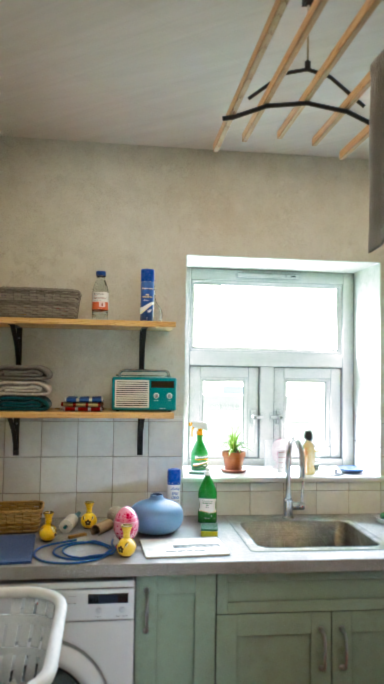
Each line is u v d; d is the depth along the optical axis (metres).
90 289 2.548
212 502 2.427
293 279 2.974
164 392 2.374
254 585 2.001
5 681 1.097
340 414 3.000
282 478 2.596
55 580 1.916
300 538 2.483
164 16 1.662
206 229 2.623
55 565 1.881
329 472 2.744
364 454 2.843
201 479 2.550
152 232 2.593
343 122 2.339
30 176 2.538
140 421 2.393
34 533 2.241
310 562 1.980
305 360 2.962
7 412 2.228
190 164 2.628
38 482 2.484
